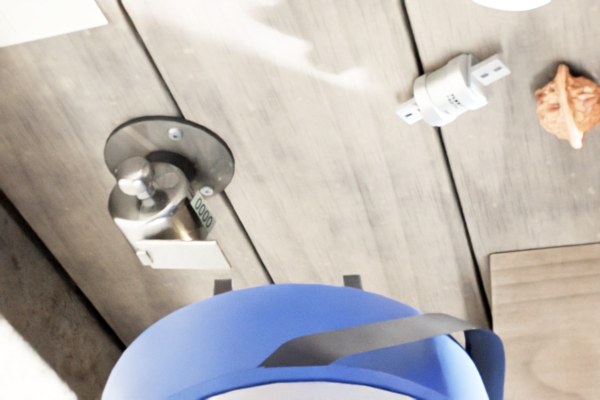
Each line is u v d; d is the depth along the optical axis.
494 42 0.577
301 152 0.659
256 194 0.695
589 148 0.640
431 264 0.744
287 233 0.726
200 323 0.201
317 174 0.675
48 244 0.756
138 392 0.191
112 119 0.647
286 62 0.599
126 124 0.645
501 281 0.712
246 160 0.668
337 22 0.573
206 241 0.605
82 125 0.653
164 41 0.592
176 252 0.618
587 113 0.569
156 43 0.594
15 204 0.721
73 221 0.732
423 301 0.782
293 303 0.202
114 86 0.624
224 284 0.240
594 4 0.552
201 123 0.644
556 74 0.593
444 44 0.581
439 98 0.578
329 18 0.571
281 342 0.190
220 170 0.669
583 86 0.572
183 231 0.629
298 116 0.633
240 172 0.678
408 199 0.689
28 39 0.595
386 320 0.201
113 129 0.654
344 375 0.160
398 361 0.190
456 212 0.697
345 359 0.186
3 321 0.722
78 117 0.647
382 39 0.580
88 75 0.618
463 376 0.199
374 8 0.563
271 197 0.696
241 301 0.205
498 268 0.719
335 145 0.652
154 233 0.620
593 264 0.701
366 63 0.595
